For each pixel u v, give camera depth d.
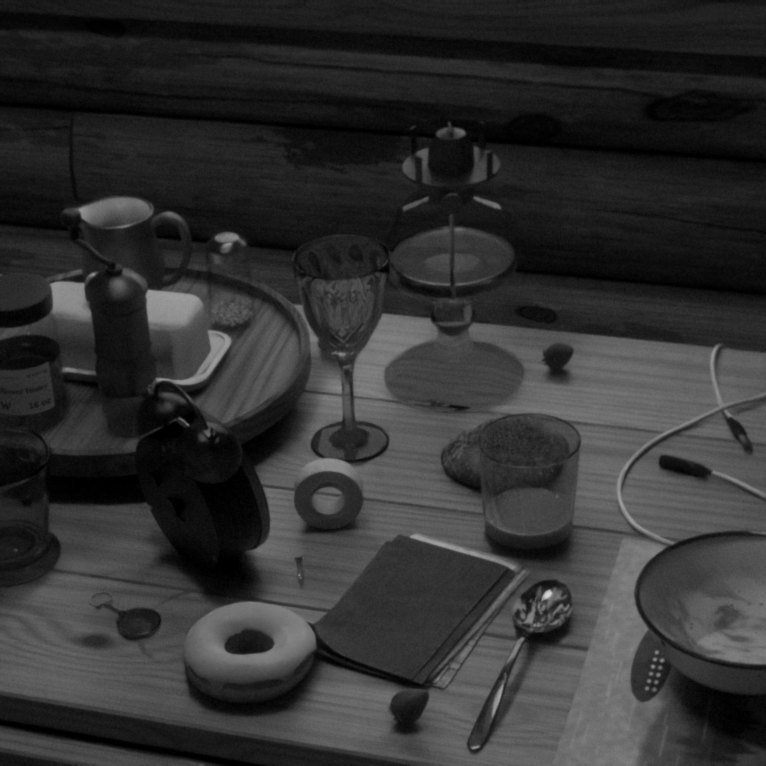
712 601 1.524
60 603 1.617
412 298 2.367
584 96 2.149
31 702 1.527
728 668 1.402
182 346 1.771
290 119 2.298
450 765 1.431
